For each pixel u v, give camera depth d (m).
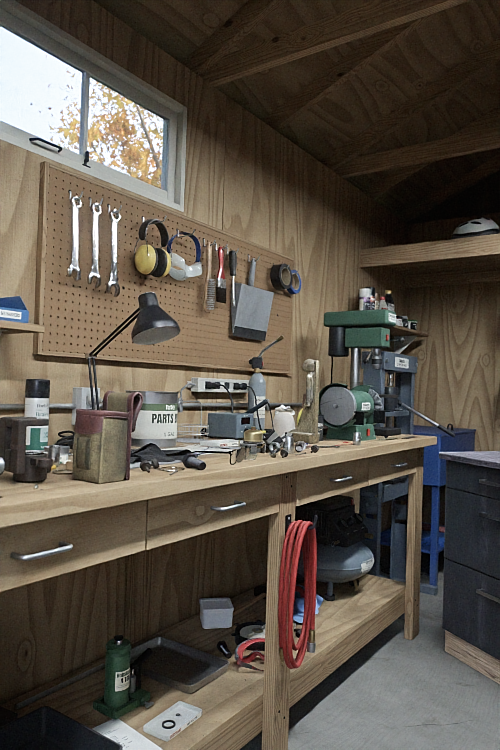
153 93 2.096
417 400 4.135
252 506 1.561
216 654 1.927
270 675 1.675
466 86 3.102
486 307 3.894
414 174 3.657
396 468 2.419
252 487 1.559
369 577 2.781
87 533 1.109
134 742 1.438
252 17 2.182
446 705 2.075
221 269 2.330
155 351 2.086
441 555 4.009
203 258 2.297
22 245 1.672
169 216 2.135
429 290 4.114
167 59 2.148
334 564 2.422
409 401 3.358
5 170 1.625
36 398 1.609
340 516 2.556
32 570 1.012
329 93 2.826
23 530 0.997
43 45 1.750
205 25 2.242
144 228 1.939
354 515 2.613
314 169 3.068
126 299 1.969
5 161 1.625
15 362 1.660
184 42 2.288
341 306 3.353
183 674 1.778
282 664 1.658
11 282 1.646
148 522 1.242
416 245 3.357
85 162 1.878
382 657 2.435
